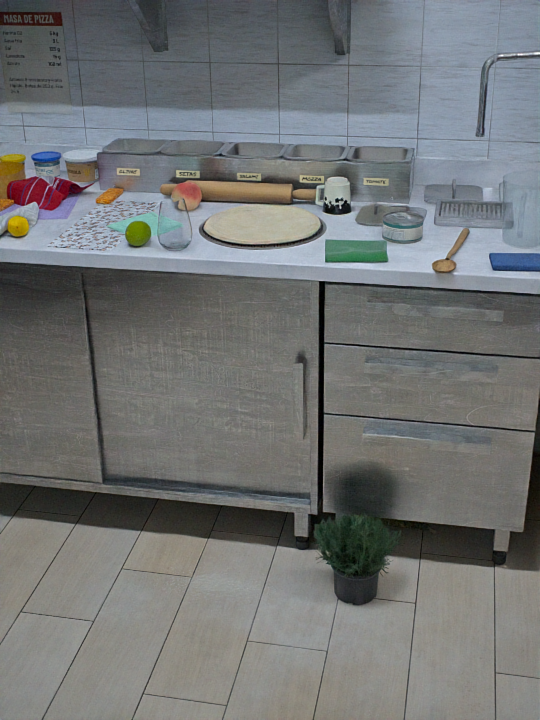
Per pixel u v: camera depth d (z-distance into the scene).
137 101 2.901
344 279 2.258
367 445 2.493
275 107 2.828
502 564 2.640
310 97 2.795
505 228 2.463
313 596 2.541
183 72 2.835
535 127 2.709
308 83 2.779
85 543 2.759
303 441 2.551
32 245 2.410
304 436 2.519
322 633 2.417
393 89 2.739
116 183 2.803
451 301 2.276
